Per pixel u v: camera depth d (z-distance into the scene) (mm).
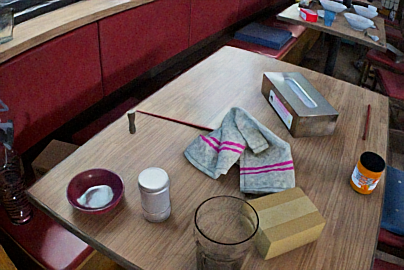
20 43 737
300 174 728
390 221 901
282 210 566
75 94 1158
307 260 542
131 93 1516
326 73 2358
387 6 4456
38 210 910
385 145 843
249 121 766
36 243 811
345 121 928
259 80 1094
